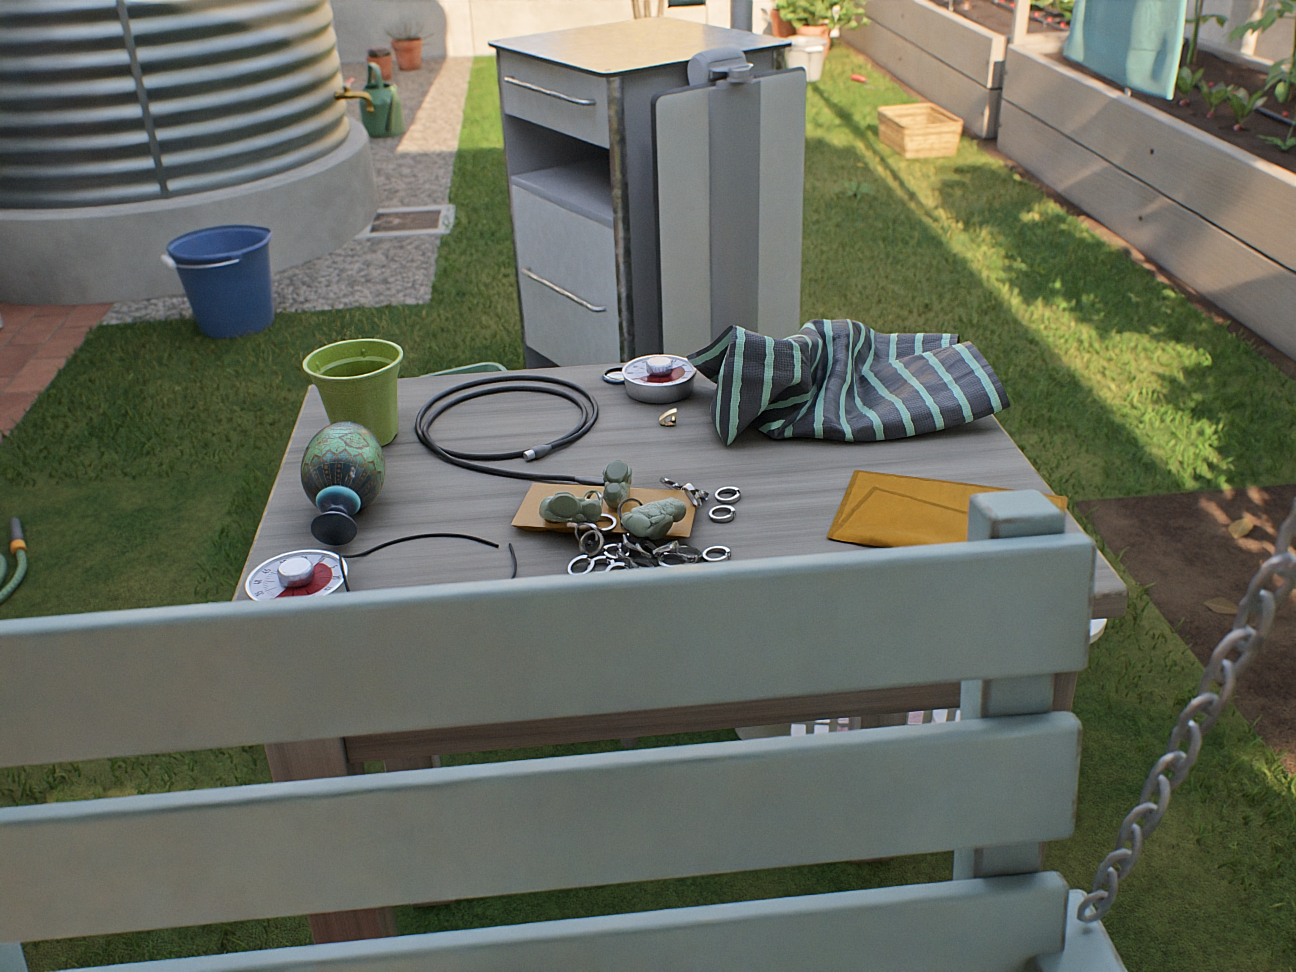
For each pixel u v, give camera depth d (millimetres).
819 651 609
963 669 620
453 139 5345
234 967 647
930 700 992
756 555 979
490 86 6236
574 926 663
